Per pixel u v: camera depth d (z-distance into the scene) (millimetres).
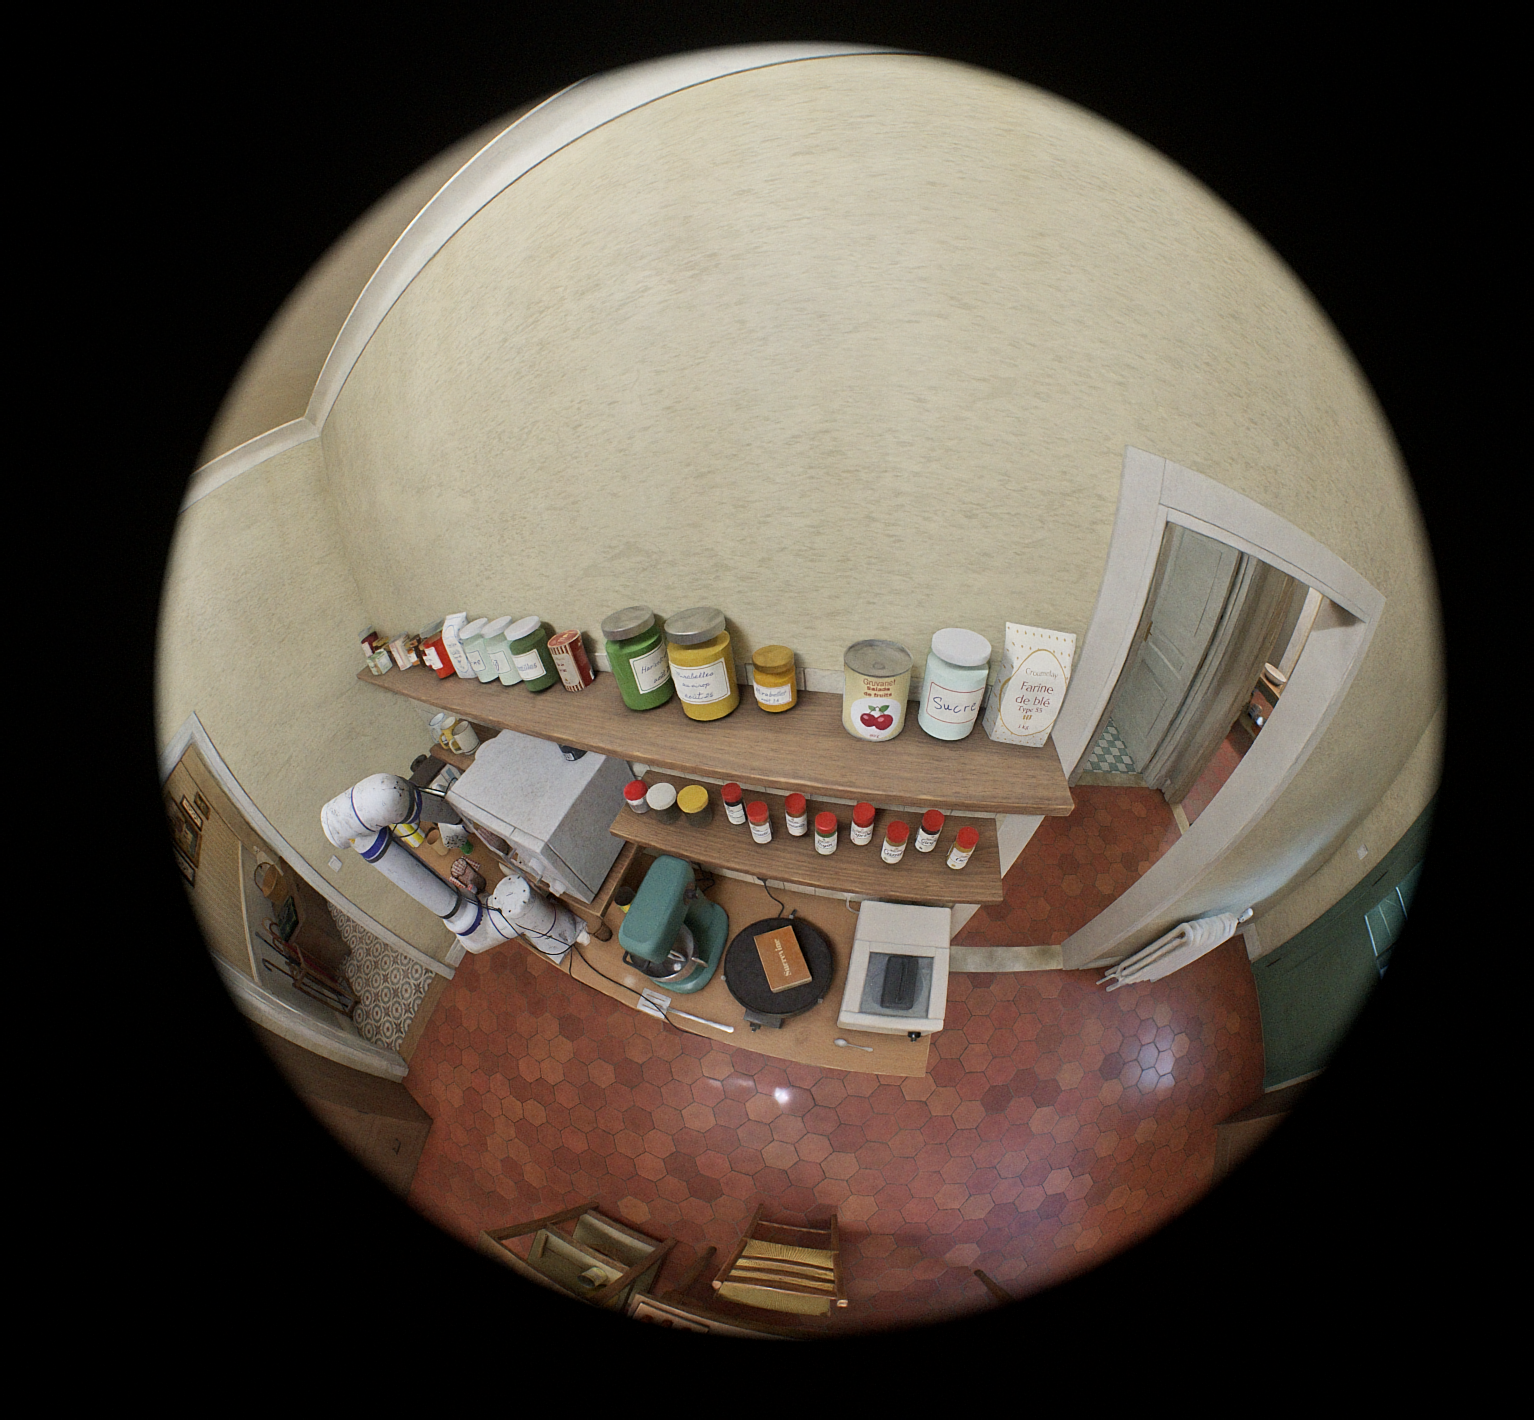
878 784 506
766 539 550
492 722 679
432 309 279
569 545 625
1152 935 1110
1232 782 686
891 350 348
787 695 615
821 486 485
